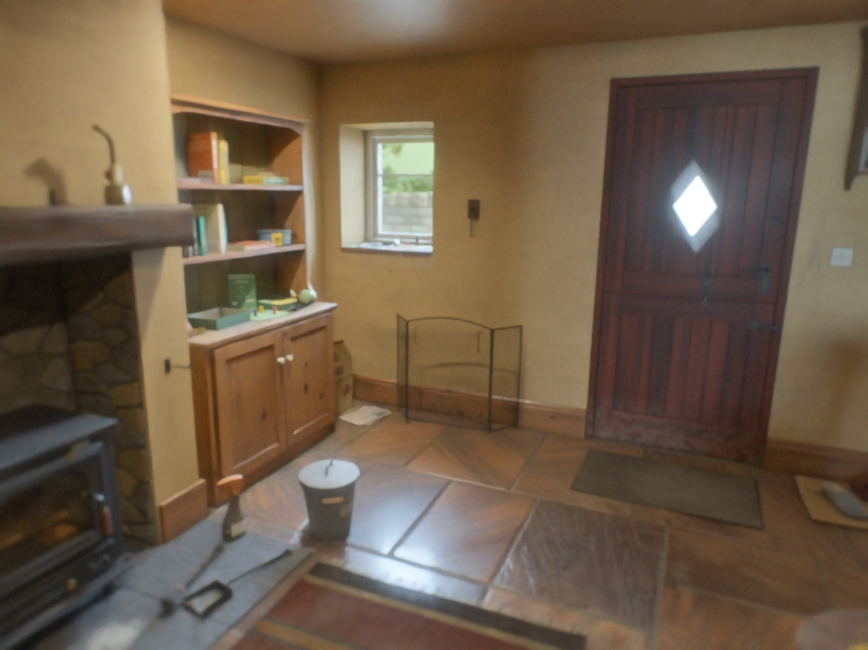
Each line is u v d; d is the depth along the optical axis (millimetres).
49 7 1843
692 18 2698
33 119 1832
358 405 4088
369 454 3331
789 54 2831
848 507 2724
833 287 2940
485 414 3813
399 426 3737
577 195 3345
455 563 2365
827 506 2814
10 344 2198
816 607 2142
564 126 3302
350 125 3871
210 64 2997
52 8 1852
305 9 2642
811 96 2829
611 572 2323
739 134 2984
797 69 2831
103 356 2332
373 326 4046
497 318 3677
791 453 3141
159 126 2256
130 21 2102
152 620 2023
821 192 2885
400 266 3876
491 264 3625
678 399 3348
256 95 3322
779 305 3051
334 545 2475
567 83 3252
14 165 1795
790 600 2175
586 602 2150
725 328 3181
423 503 2817
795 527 2658
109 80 2050
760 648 1944
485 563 2368
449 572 2311
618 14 2653
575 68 3221
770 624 2053
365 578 2256
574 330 3499
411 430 3678
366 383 4134
